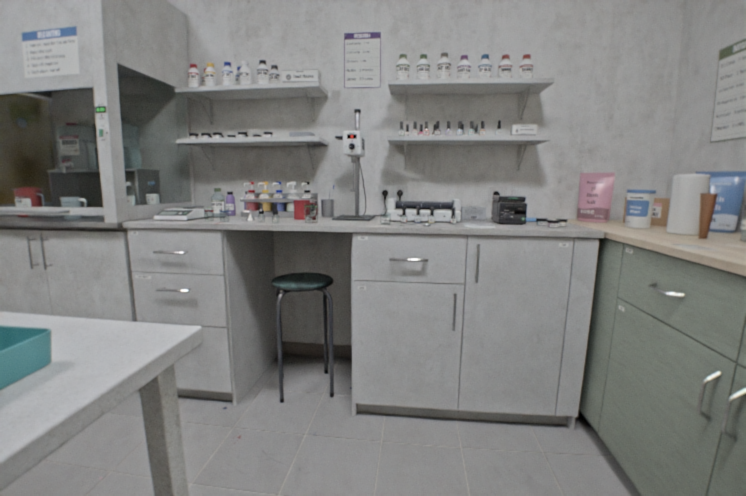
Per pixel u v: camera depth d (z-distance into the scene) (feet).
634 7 6.023
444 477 4.455
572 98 6.381
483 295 5.086
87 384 1.221
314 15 6.658
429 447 4.993
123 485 4.211
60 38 5.089
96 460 4.590
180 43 6.765
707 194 3.987
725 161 5.117
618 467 4.556
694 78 5.724
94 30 5.013
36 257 5.873
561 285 4.940
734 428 2.701
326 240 7.317
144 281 5.667
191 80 6.462
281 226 5.222
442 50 6.506
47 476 4.272
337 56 6.731
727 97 5.055
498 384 5.268
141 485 4.226
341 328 7.580
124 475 4.366
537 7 6.209
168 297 5.662
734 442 2.690
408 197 6.996
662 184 6.428
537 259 4.923
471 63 6.485
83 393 1.165
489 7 6.300
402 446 5.013
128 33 5.485
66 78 5.177
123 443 4.935
